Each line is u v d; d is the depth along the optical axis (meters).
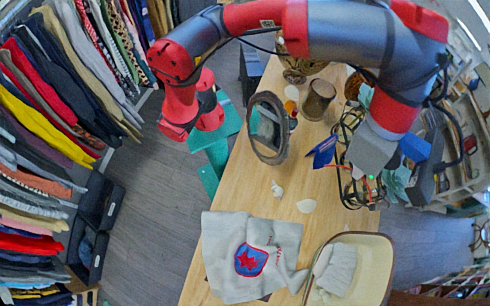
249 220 0.343
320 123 0.558
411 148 0.141
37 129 0.278
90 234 1.005
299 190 0.453
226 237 0.378
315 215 0.424
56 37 0.242
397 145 0.152
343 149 0.520
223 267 0.309
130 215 1.229
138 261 1.054
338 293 0.288
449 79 1.643
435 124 1.148
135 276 0.981
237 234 0.372
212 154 0.795
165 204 1.317
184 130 0.389
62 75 0.345
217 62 2.141
